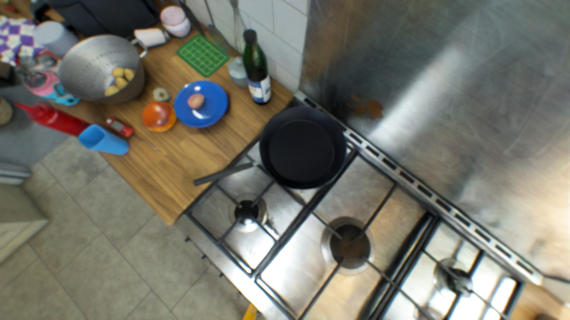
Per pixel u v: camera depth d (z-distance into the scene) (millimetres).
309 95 619
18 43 670
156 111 583
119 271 1316
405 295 497
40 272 1304
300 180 554
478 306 521
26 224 1275
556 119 252
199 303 1279
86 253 1340
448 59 284
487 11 222
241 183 592
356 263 519
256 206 552
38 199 1425
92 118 630
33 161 1498
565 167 286
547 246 423
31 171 1478
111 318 1245
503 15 216
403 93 378
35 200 1423
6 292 1269
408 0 263
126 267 1324
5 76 1598
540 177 322
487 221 495
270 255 514
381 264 542
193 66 688
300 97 618
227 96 663
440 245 559
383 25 309
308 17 395
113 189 1458
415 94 363
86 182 1466
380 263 543
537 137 281
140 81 596
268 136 569
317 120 589
